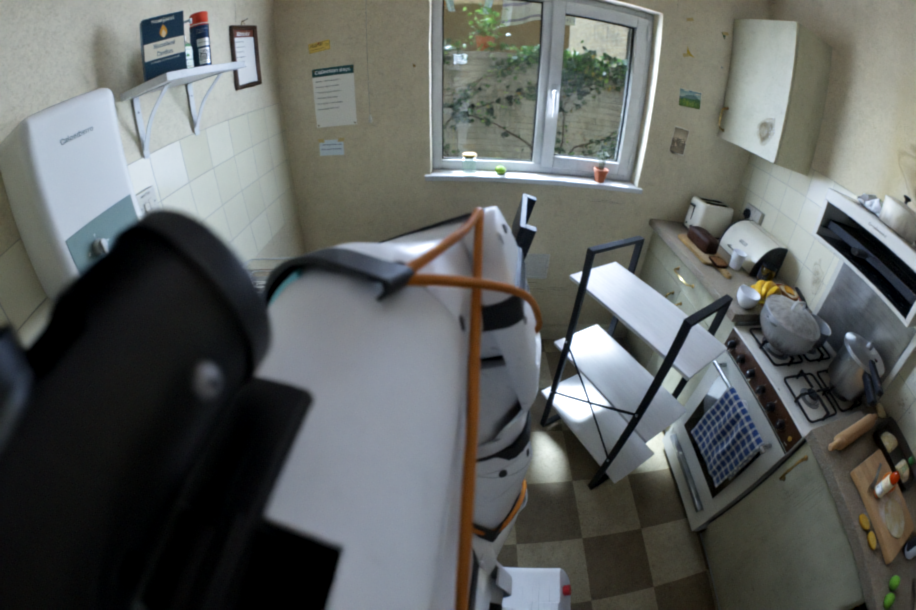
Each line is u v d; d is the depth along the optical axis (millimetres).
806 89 852
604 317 2256
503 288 187
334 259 134
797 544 609
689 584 1035
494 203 1797
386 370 109
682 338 896
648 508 1383
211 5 741
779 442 830
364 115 1512
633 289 1270
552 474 1576
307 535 66
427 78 1413
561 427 1797
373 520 76
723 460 1032
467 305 179
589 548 1261
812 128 953
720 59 1221
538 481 1549
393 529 79
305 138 1563
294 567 71
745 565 813
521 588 870
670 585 1054
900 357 580
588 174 1776
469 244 216
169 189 810
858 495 456
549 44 1372
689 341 1036
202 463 65
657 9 1126
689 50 1227
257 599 54
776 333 935
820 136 957
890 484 361
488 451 273
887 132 547
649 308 1177
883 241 539
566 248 1951
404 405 106
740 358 1074
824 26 661
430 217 1847
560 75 1447
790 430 782
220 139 1029
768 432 883
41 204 282
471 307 172
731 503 1031
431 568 86
